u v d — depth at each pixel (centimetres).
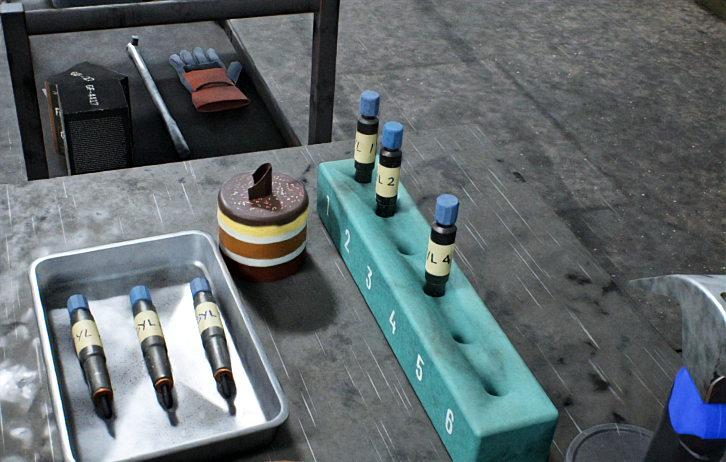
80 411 75.4
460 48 334.5
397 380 81.3
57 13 128.5
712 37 358.5
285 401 73.6
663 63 336.8
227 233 88.4
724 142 294.1
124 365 79.8
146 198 100.1
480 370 74.2
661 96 316.1
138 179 102.9
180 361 80.7
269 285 90.2
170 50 206.4
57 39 206.7
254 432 71.1
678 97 316.4
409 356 79.8
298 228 88.9
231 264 90.2
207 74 193.5
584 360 85.0
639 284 48.6
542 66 327.7
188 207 99.4
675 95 317.4
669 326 221.6
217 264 87.0
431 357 75.4
